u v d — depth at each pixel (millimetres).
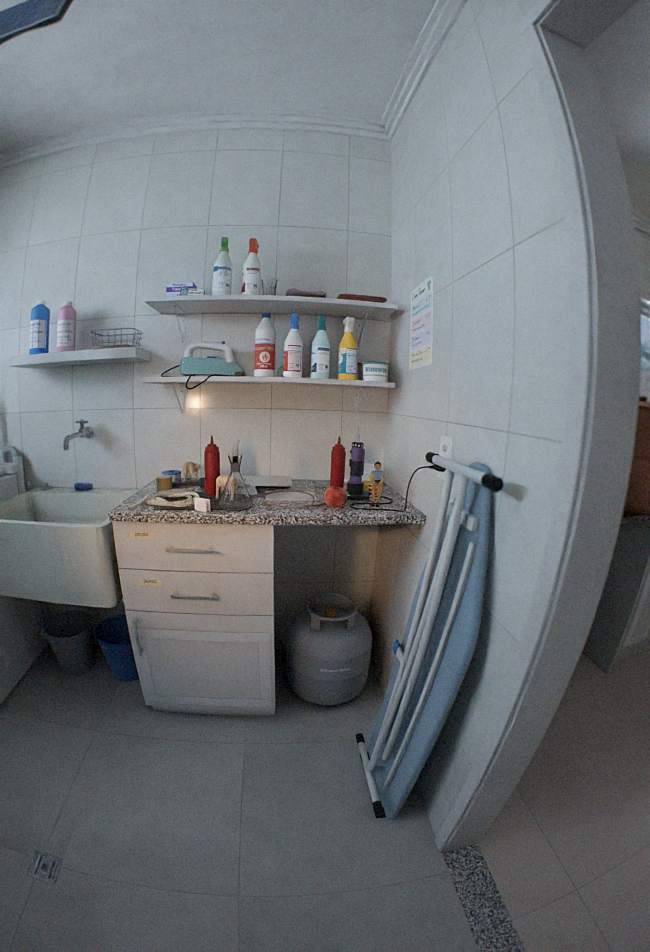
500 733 627
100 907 479
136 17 538
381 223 1405
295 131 1269
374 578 1738
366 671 1429
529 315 615
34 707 1166
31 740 999
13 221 1212
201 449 1548
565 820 749
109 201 1264
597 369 465
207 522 1086
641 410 1135
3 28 216
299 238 1393
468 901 561
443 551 840
